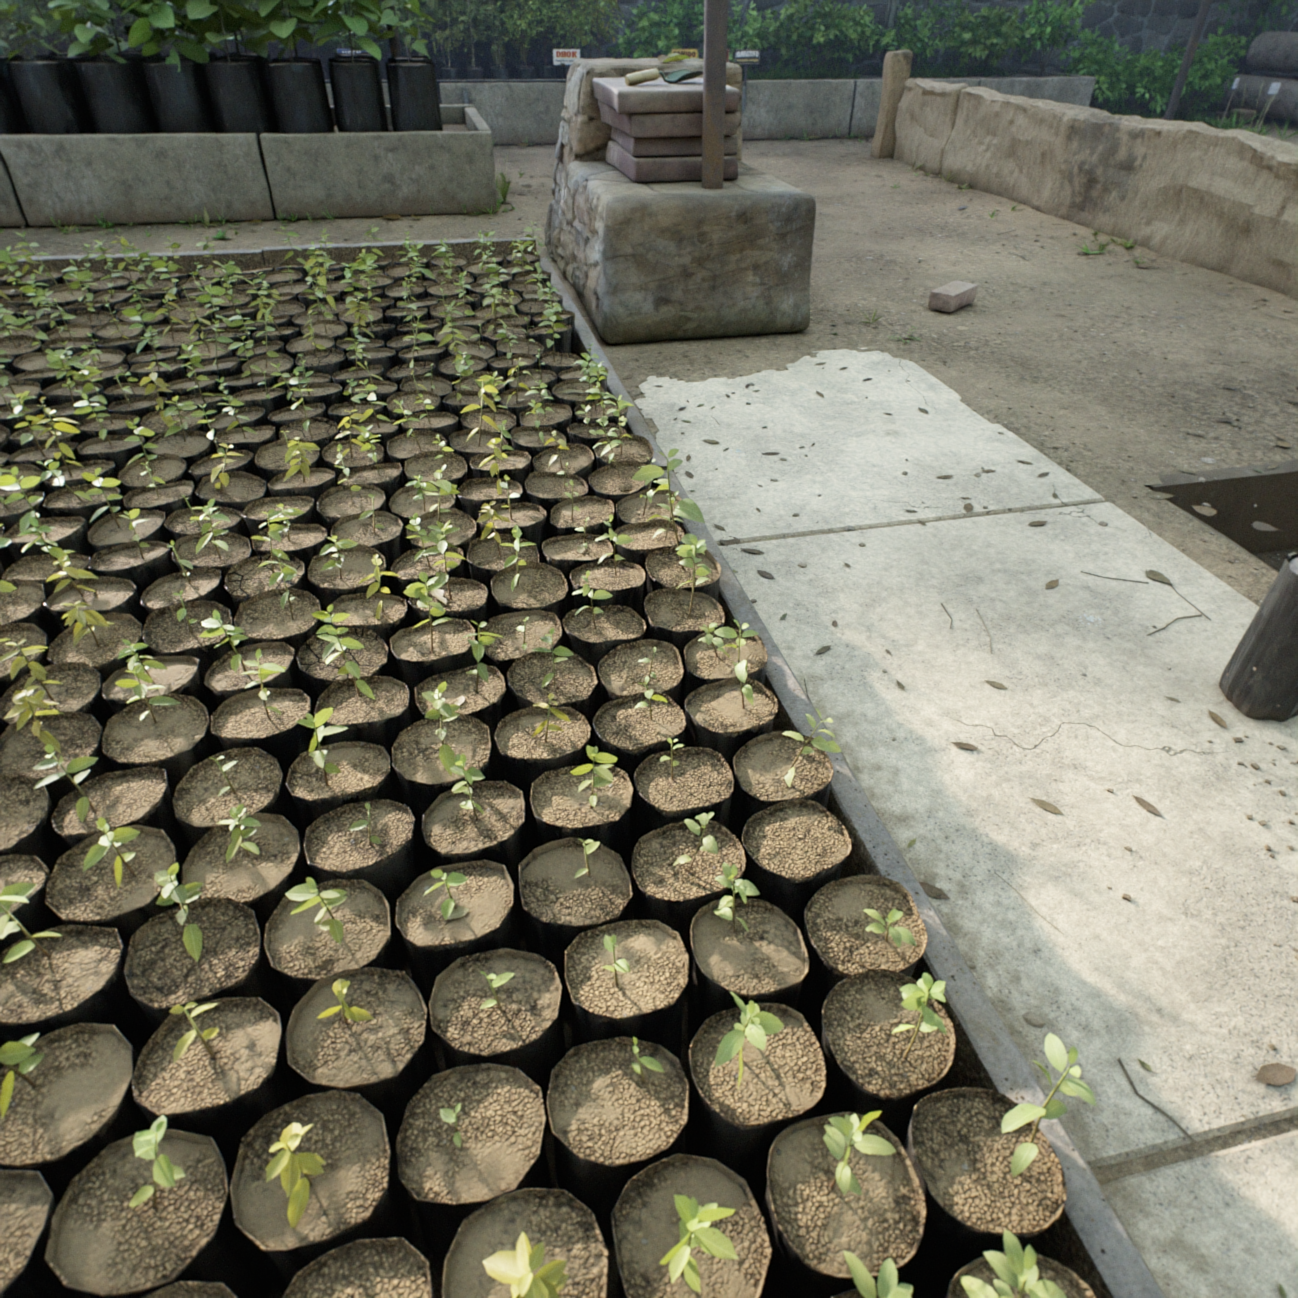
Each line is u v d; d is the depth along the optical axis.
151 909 0.974
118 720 1.192
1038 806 1.355
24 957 0.913
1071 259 4.121
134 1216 0.727
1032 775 1.409
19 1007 0.863
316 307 2.761
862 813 1.148
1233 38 7.877
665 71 3.318
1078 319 3.385
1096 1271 0.752
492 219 4.683
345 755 1.179
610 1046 0.856
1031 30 7.299
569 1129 0.785
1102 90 7.881
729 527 2.045
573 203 3.386
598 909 0.979
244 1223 0.724
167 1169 0.711
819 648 1.673
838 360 2.971
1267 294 3.665
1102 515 2.111
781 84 6.994
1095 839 1.305
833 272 3.911
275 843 1.047
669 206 2.857
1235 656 1.540
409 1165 0.770
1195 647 1.690
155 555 1.560
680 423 2.529
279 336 2.466
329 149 4.454
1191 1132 0.973
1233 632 1.731
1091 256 4.179
